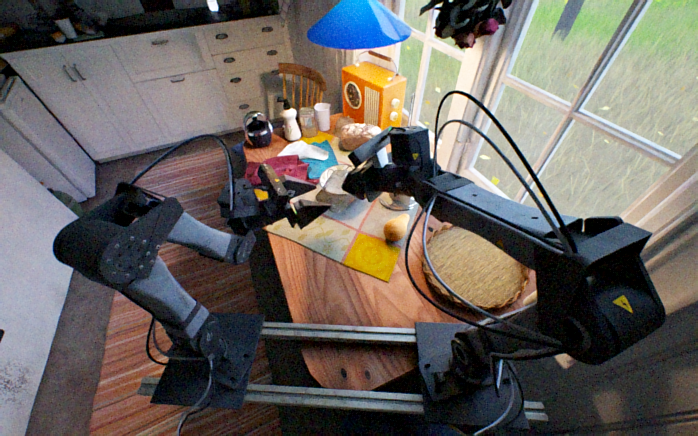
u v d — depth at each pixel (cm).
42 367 133.0
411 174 48.8
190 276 164.3
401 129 50.2
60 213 175.8
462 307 69.7
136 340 140.5
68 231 33.1
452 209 39.7
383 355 63.4
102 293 159.5
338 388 59.4
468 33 63.6
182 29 200.0
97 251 31.0
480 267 77.3
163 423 117.2
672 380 49.0
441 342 61.5
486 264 77.8
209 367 53.2
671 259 42.9
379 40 65.0
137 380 128.4
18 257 139.5
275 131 129.4
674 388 49.1
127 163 243.2
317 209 67.5
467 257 79.6
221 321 66.3
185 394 56.5
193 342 50.0
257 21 213.9
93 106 211.6
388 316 69.4
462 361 49.6
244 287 158.3
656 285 45.7
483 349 44.1
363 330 64.4
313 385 125.1
